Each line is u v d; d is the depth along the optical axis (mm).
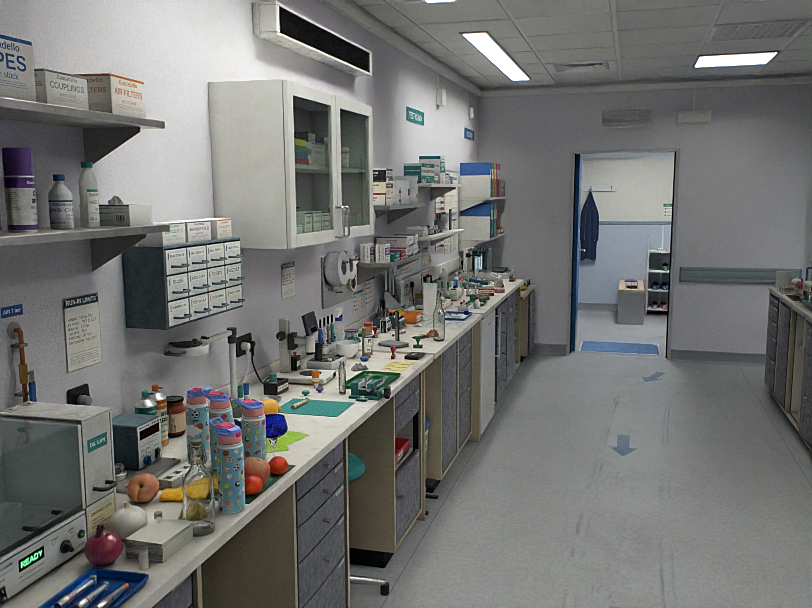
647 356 8209
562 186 8071
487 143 8211
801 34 5509
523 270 8296
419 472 4030
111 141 2296
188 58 2851
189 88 2863
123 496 2159
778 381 6084
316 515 2669
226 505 2031
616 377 7302
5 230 2020
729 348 7865
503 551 3812
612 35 5453
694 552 3804
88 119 2030
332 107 3343
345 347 3859
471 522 4142
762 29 5301
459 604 3331
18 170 1895
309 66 3905
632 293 10064
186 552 1823
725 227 7718
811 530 4052
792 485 4657
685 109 7666
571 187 8041
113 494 1922
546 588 3462
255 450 2254
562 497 4473
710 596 3399
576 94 7911
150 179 2649
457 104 7204
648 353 8336
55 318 2235
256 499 2129
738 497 4476
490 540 3931
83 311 2341
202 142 2960
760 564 3687
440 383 4438
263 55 3421
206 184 2997
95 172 2379
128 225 2237
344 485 2956
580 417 6031
